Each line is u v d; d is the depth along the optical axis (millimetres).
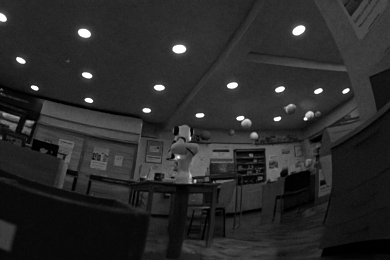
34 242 193
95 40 3848
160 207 4756
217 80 3815
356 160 419
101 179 3475
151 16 3208
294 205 2585
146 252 1245
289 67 3234
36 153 1834
